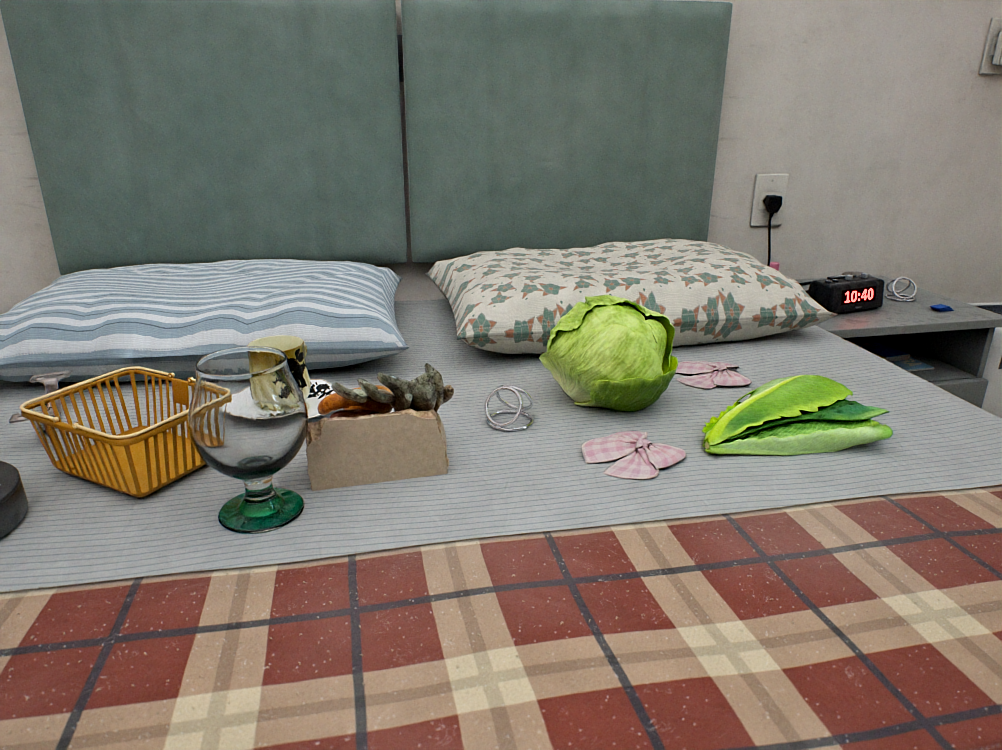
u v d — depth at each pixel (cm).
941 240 183.2
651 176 155.5
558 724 45.5
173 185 137.0
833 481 76.7
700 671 49.7
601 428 88.7
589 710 46.5
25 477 76.5
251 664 50.1
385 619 54.6
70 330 95.8
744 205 169.1
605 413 92.9
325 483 74.3
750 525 67.4
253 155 137.9
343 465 74.1
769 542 64.6
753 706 46.9
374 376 104.7
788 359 111.2
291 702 47.0
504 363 110.2
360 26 133.6
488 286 110.6
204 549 64.5
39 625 54.0
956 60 166.7
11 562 62.6
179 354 97.5
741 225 170.7
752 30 155.0
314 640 52.4
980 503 71.3
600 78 145.6
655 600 56.8
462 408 94.2
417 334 123.4
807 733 45.0
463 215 150.0
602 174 152.7
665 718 46.0
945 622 54.6
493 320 104.7
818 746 44.1
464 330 103.6
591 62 144.3
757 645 52.1
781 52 158.0
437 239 150.8
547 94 144.6
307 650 51.4
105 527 67.7
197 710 46.3
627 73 146.2
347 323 100.4
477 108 143.1
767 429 85.5
